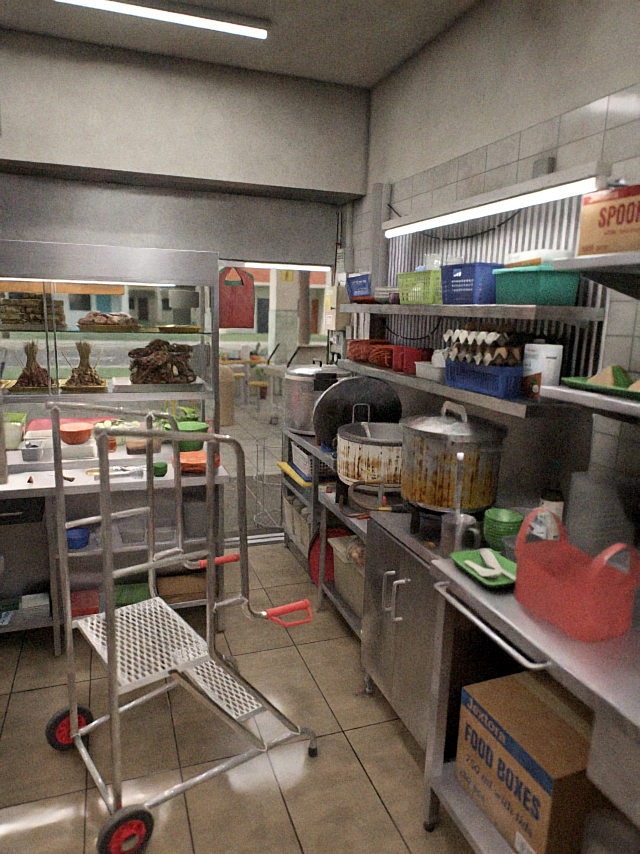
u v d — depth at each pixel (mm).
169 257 2692
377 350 2757
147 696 2209
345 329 3656
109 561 1537
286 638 2821
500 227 2241
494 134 2257
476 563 1632
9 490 2417
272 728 2216
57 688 2409
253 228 3474
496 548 1875
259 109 3083
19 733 2153
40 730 2171
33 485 2479
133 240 3272
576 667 1168
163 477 2647
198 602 2833
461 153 2467
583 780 1405
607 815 1466
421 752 2116
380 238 3110
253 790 1929
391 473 2542
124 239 3256
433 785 1736
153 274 2683
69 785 1928
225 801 1883
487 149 2301
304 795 1915
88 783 1938
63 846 1712
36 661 2586
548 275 1737
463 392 2047
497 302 1931
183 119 2973
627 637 1282
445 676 1689
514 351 1866
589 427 1862
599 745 1102
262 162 3140
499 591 1478
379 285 3160
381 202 3076
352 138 3274
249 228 3467
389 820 1830
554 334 1945
